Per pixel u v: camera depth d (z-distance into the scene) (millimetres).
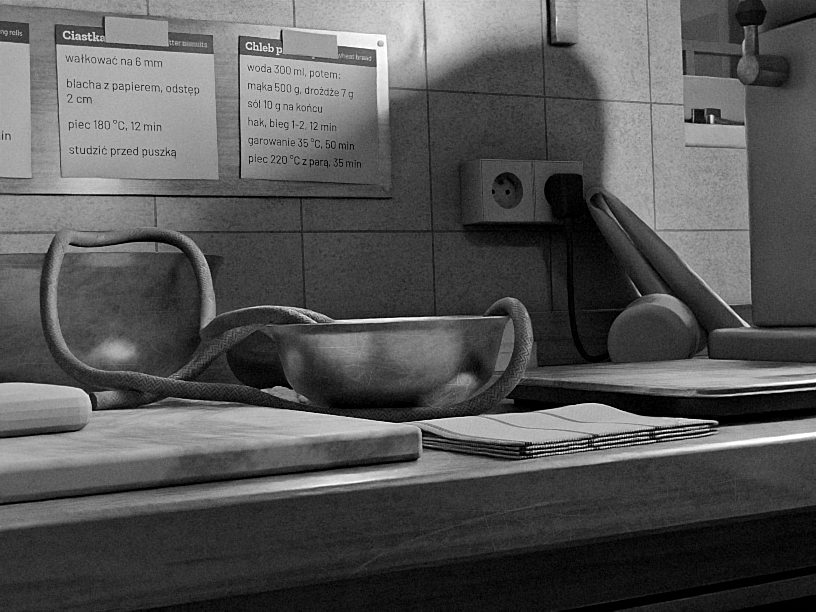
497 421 643
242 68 1218
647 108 1461
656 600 660
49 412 587
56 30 1134
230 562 478
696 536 664
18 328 848
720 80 1759
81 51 1145
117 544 458
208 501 476
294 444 536
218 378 1191
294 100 1244
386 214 1296
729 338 1098
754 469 605
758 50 1101
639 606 650
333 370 729
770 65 1096
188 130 1191
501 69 1366
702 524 590
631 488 570
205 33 1203
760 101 1140
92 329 864
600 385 737
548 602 619
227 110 1212
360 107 1278
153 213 1179
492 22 1362
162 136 1179
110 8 1164
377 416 733
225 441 528
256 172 1223
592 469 560
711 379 721
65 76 1137
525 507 542
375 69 1287
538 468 546
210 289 875
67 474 487
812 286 1091
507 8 1371
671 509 580
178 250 1190
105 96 1154
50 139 1131
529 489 544
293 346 745
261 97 1227
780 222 1122
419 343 720
